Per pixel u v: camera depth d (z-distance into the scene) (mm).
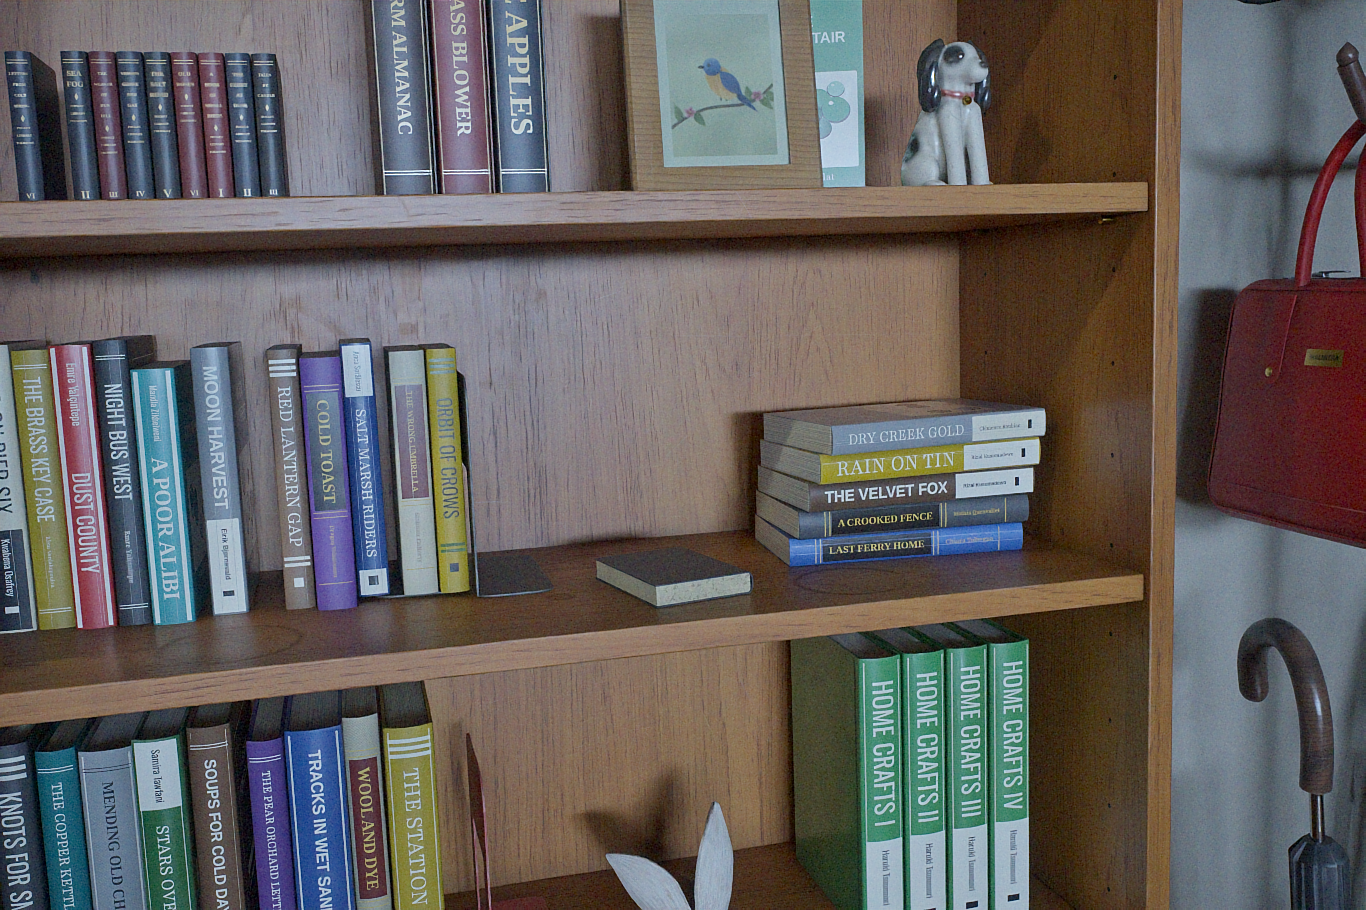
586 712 1044
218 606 831
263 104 807
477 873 979
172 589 812
